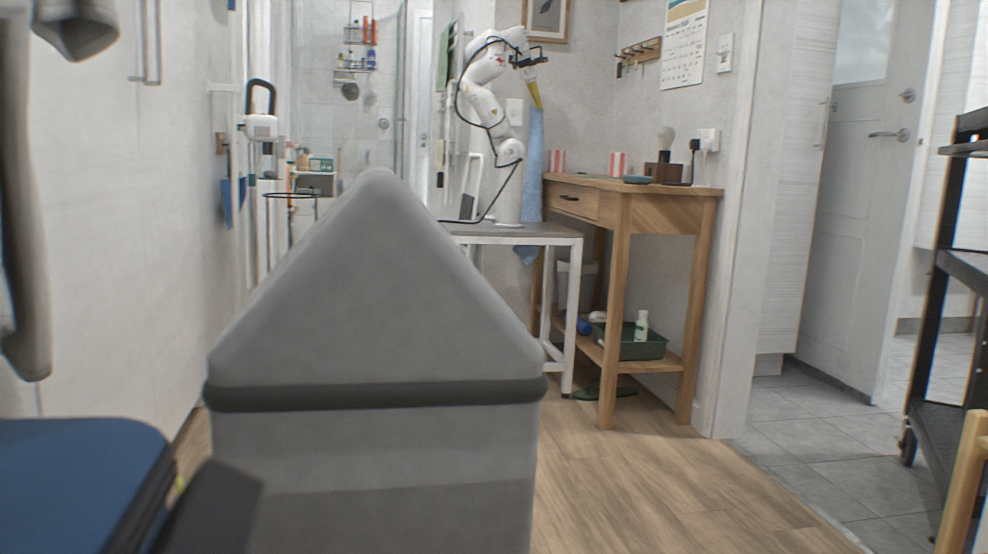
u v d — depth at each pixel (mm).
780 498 1658
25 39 629
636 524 1516
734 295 1911
